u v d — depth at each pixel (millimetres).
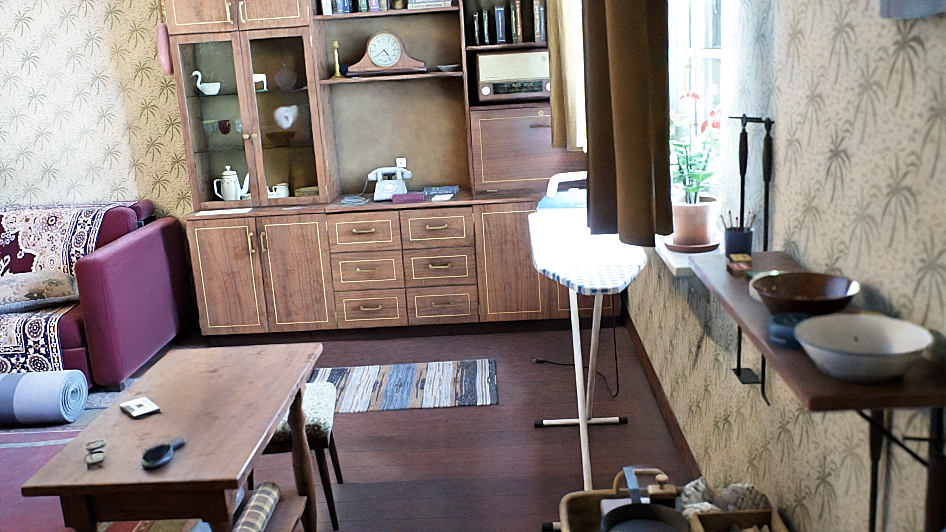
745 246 1793
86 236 4642
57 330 4073
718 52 2729
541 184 4592
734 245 1796
